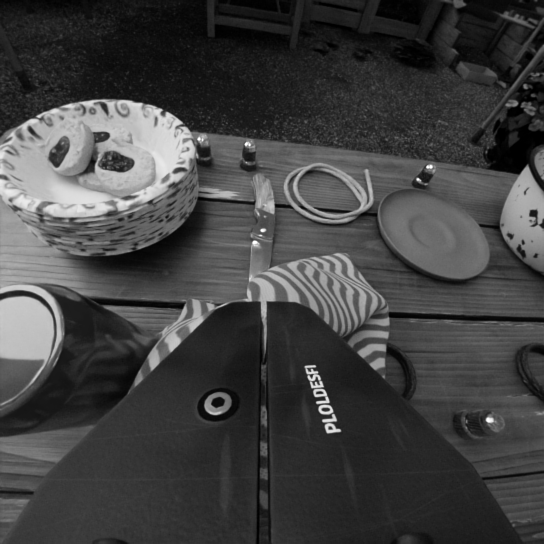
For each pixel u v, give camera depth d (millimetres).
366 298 224
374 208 373
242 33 2566
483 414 211
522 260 352
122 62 1958
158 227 252
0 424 96
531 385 258
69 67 1834
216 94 1865
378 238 343
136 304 265
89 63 1895
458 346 277
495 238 375
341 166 415
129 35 2235
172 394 58
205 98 1818
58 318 110
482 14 2607
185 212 274
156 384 60
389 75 2475
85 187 258
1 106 1504
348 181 388
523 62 3532
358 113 1983
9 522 165
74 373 109
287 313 89
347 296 204
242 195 353
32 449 188
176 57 2105
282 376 63
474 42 3178
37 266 263
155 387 60
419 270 314
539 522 200
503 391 257
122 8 2570
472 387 255
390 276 313
